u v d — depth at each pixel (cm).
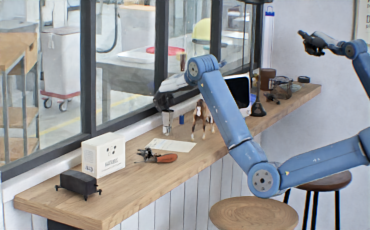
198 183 298.3
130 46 805.1
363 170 328.0
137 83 439.0
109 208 186.5
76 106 665.8
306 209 313.3
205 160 226.2
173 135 247.3
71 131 591.4
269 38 325.8
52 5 782.4
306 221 316.0
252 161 220.9
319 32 299.3
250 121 265.1
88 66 221.1
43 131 590.3
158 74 262.7
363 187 330.1
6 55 396.9
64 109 647.3
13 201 194.2
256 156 220.3
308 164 210.3
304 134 339.7
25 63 431.1
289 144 345.3
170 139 243.0
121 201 191.1
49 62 639.3
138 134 246.4
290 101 294.3
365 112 320.3
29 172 202.4
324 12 318.3
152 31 787.8
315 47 307.3
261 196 217.9
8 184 193.2
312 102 333.2
